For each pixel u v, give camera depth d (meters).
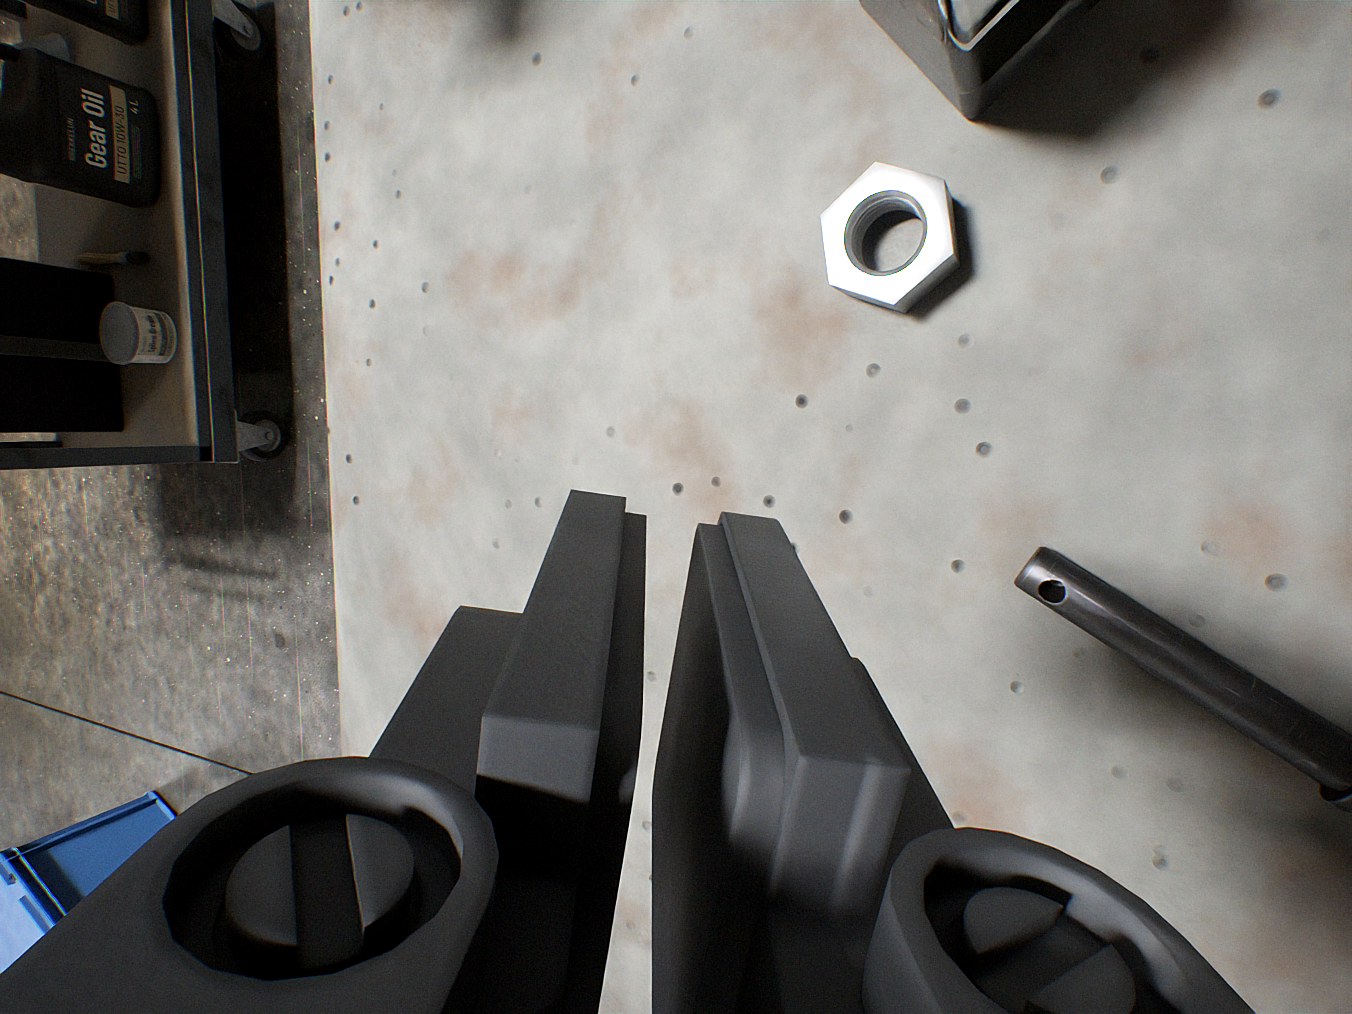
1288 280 0.164
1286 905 0.175
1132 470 0.180
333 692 1.546
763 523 0.066
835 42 0.201
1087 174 0.178
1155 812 0.185
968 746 0.203
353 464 0.297
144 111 1.277
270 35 1.443
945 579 0.202
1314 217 0.161
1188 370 0.173
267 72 1.456
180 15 1.275
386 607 0.297
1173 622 0.179
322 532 1.513
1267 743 0.164
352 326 0.290
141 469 1.770
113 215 1.388
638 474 0.240
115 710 1.924
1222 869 0.180
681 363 0.230
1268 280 0.165
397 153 0.272
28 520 2.025
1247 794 0.176
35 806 2.165
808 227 0.209
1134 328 0.177
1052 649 0.192
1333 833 0.170
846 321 0.207
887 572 0.208
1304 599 0.168
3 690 2.183
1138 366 0.178
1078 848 0.193
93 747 1.990
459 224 0.262
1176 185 0.171
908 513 0.204
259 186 1.497
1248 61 0.163
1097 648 0.187
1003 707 0.198
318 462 1.499
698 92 0.219
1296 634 0.169
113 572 1.866
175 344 1.338
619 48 0.229
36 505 1.999
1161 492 0.178
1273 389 0.167
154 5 1.278
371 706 0.306
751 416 0.221
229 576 1.661
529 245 0.250
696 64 0.218
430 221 0.268
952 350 0.195
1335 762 0.157
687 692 0.059
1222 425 0.171
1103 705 0.188
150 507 1.769
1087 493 0.185
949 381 0.196
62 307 1.333
